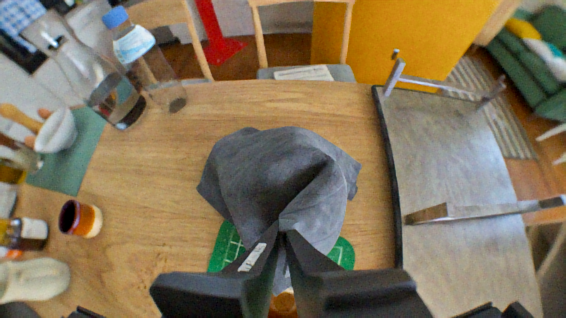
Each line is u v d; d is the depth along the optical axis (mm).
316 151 139
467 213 147
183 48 1795
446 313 135
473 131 232
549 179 779
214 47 1586
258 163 151
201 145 294
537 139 933
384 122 257
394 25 560
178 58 1709
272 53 1552
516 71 1047
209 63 1583
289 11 1435
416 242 179
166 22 586
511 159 909
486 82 1266
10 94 640
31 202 278
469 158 214
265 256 75
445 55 591
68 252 222
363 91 315
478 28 468
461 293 141
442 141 231
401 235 188
